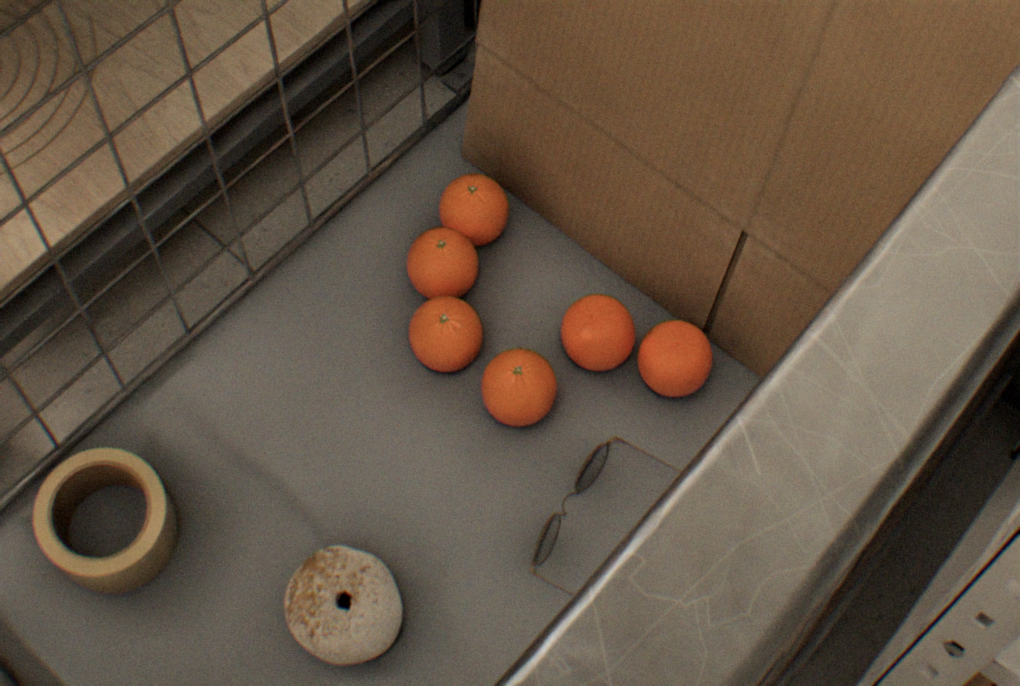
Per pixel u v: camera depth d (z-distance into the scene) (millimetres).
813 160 992
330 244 1194
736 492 157
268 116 1265
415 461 1074
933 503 1230
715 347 1158
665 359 1085
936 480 1093
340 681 958
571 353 1109
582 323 1102
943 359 170
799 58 957
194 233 1355
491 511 1053
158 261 1019
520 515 1053
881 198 968
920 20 878
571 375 1133
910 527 1214
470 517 1048
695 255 1119
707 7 991
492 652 982
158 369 1097
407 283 1176
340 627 945
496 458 1082
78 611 969
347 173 1415
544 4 1095
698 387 1107
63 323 958
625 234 1163
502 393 1063
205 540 1017
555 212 1211
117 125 1168
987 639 622
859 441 162
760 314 1104
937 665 678
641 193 1126
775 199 1034
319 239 1196
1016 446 1252
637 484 1076
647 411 1117
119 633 962
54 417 1216
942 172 188
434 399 1110
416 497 1055
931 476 1095
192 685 944
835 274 1031
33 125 1161
